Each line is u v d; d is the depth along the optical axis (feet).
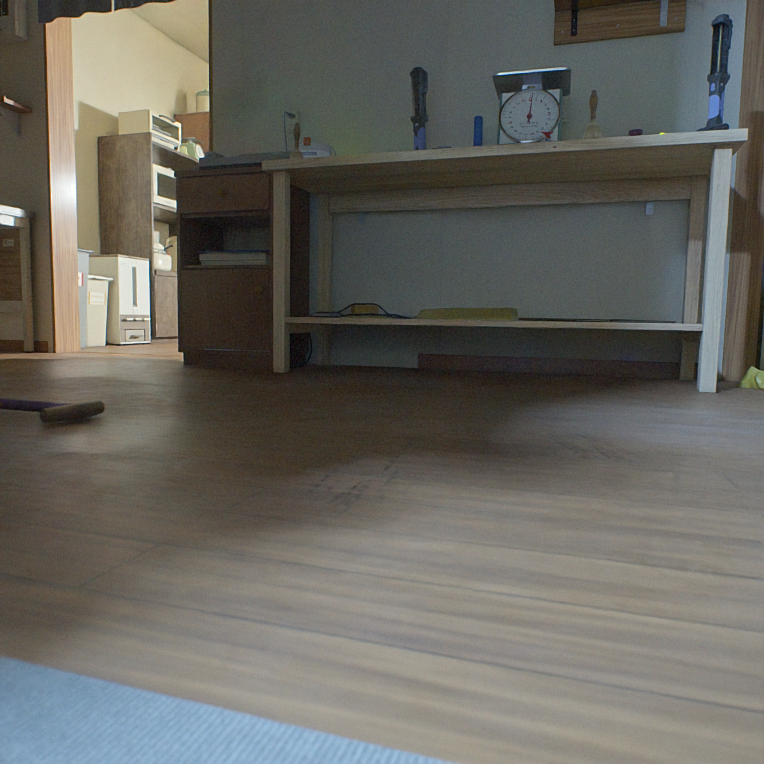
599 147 6.266
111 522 2.049
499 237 8.281
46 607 1.448
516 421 4.251
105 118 14.811
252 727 1.037
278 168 7.351
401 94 8.511
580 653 1.287
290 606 1.476
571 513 2.229
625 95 7.666
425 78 7.466
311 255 9.124
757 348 7.571
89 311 12.881
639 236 7.759
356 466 2.884
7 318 10.994
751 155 7.312
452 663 1.242
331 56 8.766
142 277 14.152
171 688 1.142
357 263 8.918
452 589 1.584
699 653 1.293
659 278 7.732
